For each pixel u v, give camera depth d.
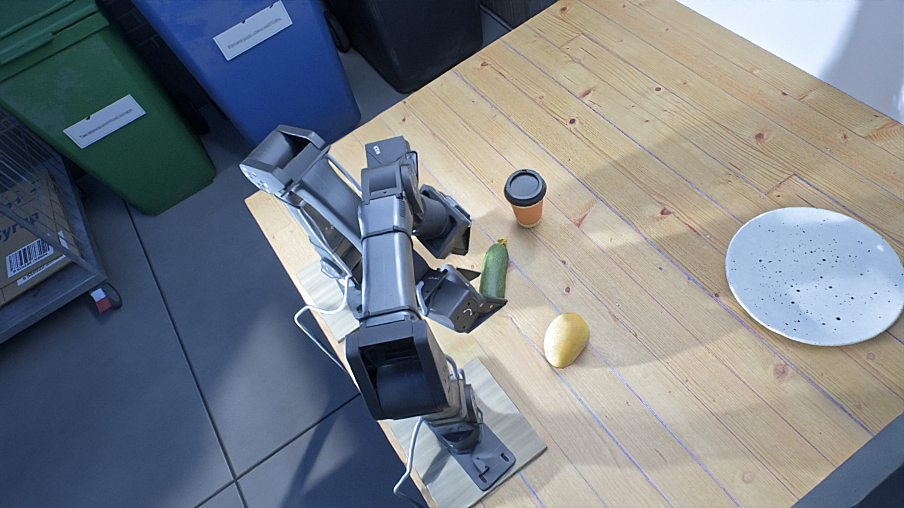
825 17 1.124
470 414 0.870
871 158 1.096
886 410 0.876
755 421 0.904
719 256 1.057
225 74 2.033
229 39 1.950
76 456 2.011
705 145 1.187
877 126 1.128
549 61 1.405
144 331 2.227
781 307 0.977
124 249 2.472
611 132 1.254
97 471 1.965
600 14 1.453
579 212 1.166
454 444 0.916
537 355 1.030
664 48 1.349
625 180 1.183
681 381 0.957
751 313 0.966
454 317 0.875
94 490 1.932
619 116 1.272
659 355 0.987
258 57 2.057
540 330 1.054
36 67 1.860
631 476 0.900
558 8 1.497
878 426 0.867
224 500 1.824
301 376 1.992
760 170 1.131
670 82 1.292
